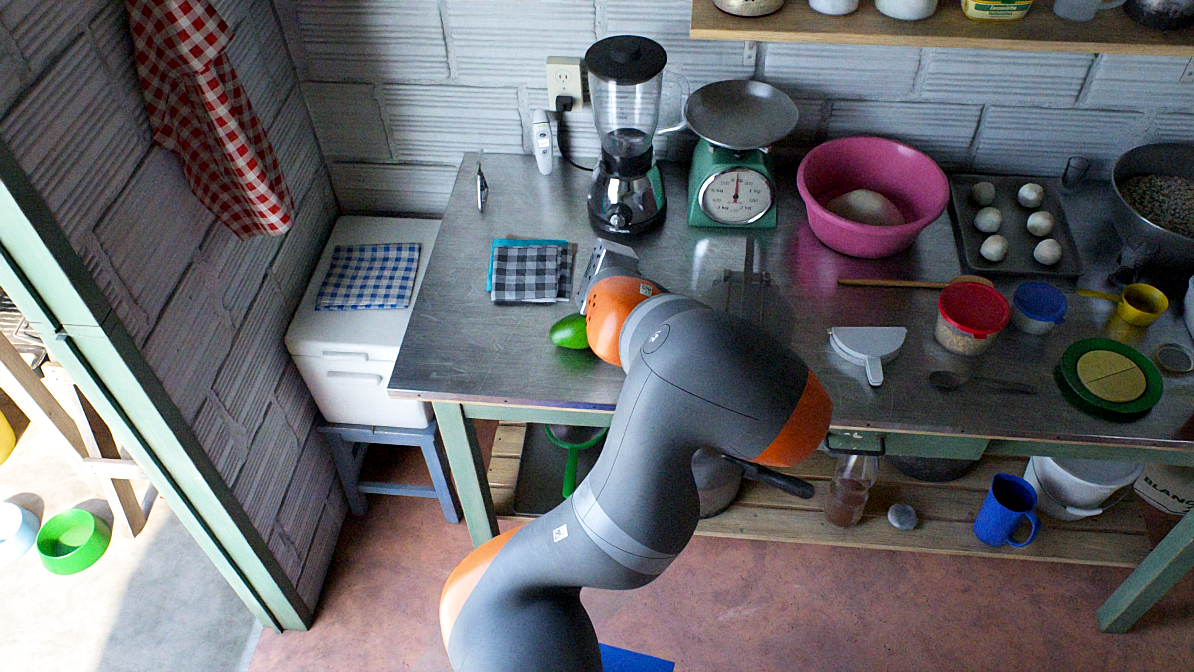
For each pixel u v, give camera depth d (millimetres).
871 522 2075
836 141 1857
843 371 1604
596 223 1856
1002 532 1969
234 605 2249
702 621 2190
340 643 2178
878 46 1756
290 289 1985
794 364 909
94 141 1301
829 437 1627
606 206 1807
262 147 1587
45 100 1199
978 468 2162
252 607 2118
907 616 2182
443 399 1612
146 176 1432
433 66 1894
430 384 1610
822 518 2086
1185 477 2186
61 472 2528
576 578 983
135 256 1417
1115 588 2214
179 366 1564
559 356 1645
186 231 1558
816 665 2111
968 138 1892
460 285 1773
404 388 1606
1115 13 1529
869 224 1791
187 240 1562
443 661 2142
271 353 1912
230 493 1767
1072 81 1764
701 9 1571
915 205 1856
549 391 1592
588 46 1819
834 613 2193
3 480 2515
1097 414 1526
